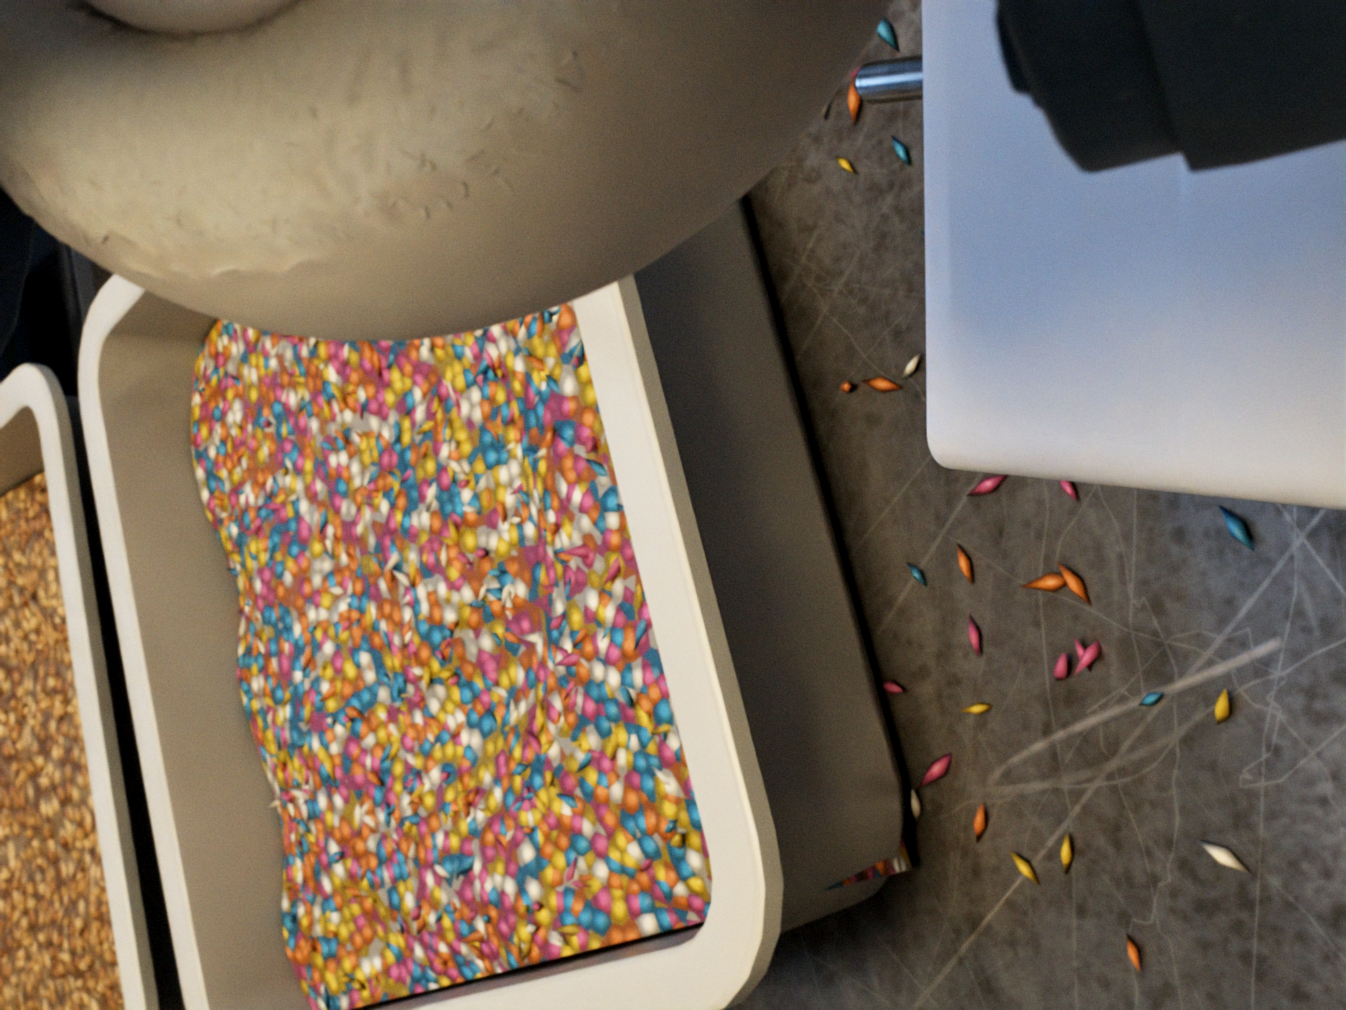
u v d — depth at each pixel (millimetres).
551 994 261
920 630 260
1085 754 238
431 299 67
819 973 278
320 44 62
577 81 60
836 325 271
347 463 346
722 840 230
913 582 261
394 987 338
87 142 66
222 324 383
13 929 501
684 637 235
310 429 354
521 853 299
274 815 376
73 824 462
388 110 61
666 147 63
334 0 62
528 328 294
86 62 67
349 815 345
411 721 331
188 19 65
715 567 248
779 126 66
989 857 251
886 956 267
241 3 64
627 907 281
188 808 367
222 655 382
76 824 461
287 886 369
